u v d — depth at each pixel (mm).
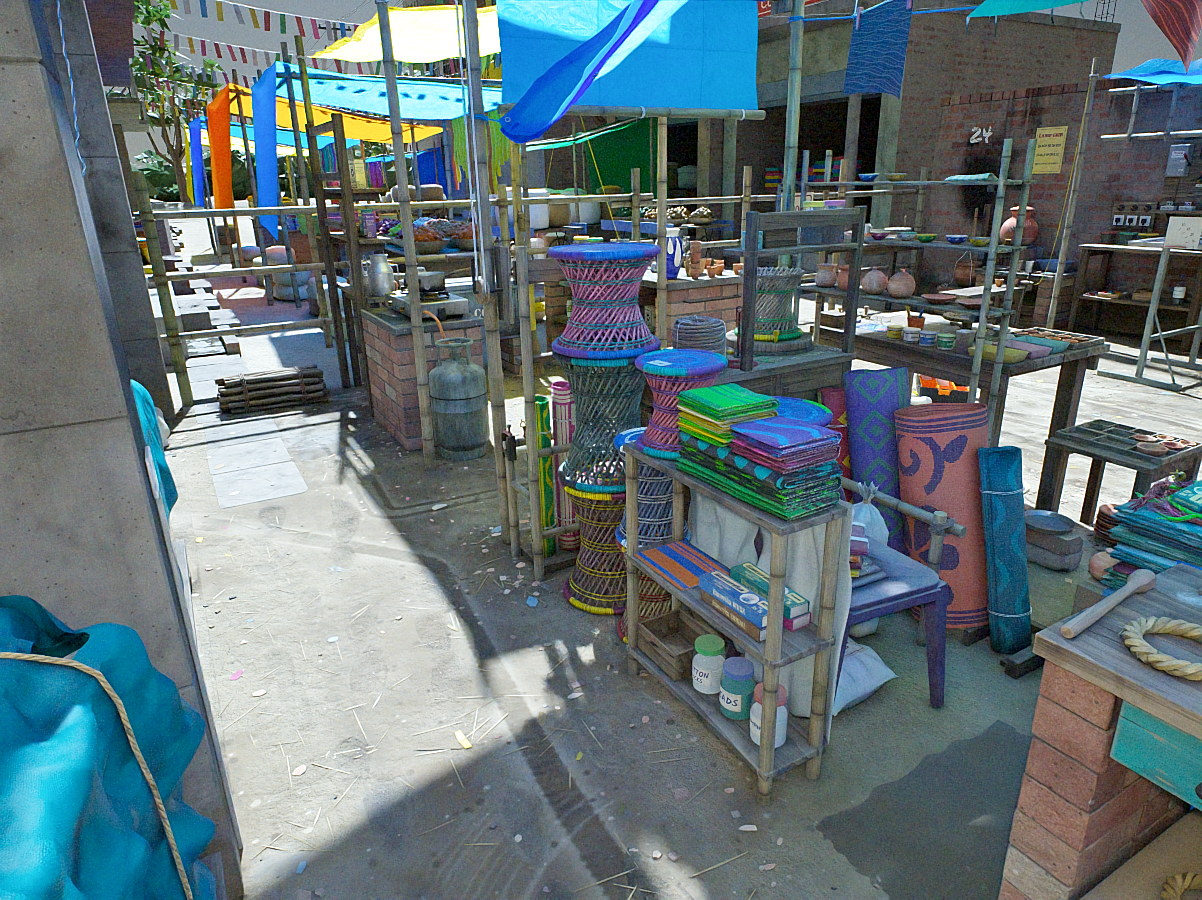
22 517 1267
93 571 1342
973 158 8026
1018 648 2388
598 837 1795
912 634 2551
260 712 2245
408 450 4382
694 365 1973
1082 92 7002
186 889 1207
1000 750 2028
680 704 2240
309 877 1709
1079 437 2966
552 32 2712
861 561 2173
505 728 2159
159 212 5073
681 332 2650
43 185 1161
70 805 797
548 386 5699
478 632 2620
